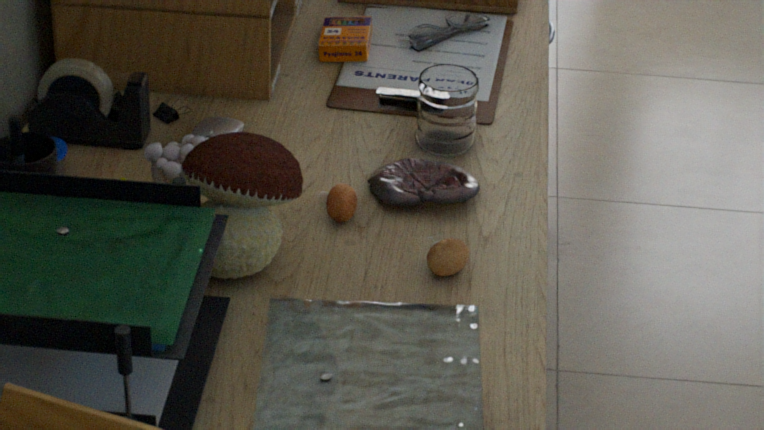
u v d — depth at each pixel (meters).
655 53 4.006
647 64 3.953
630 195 3.428
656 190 3.449
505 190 2.031
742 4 4.278
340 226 1.946
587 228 3.312
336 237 1.926
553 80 3.861
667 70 3.930
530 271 1.880
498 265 1.888
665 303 3.096
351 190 1.940
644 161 3.552
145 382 1.651
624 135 3.647
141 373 1.663
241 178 1.761
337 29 2.337
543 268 1.886
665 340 2.995
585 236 3.286
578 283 3.143
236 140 1.793
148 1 2.140
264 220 1.819
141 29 2.164
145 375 1.660
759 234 3.317
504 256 1.905
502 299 1.830
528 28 2.429
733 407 2.834
